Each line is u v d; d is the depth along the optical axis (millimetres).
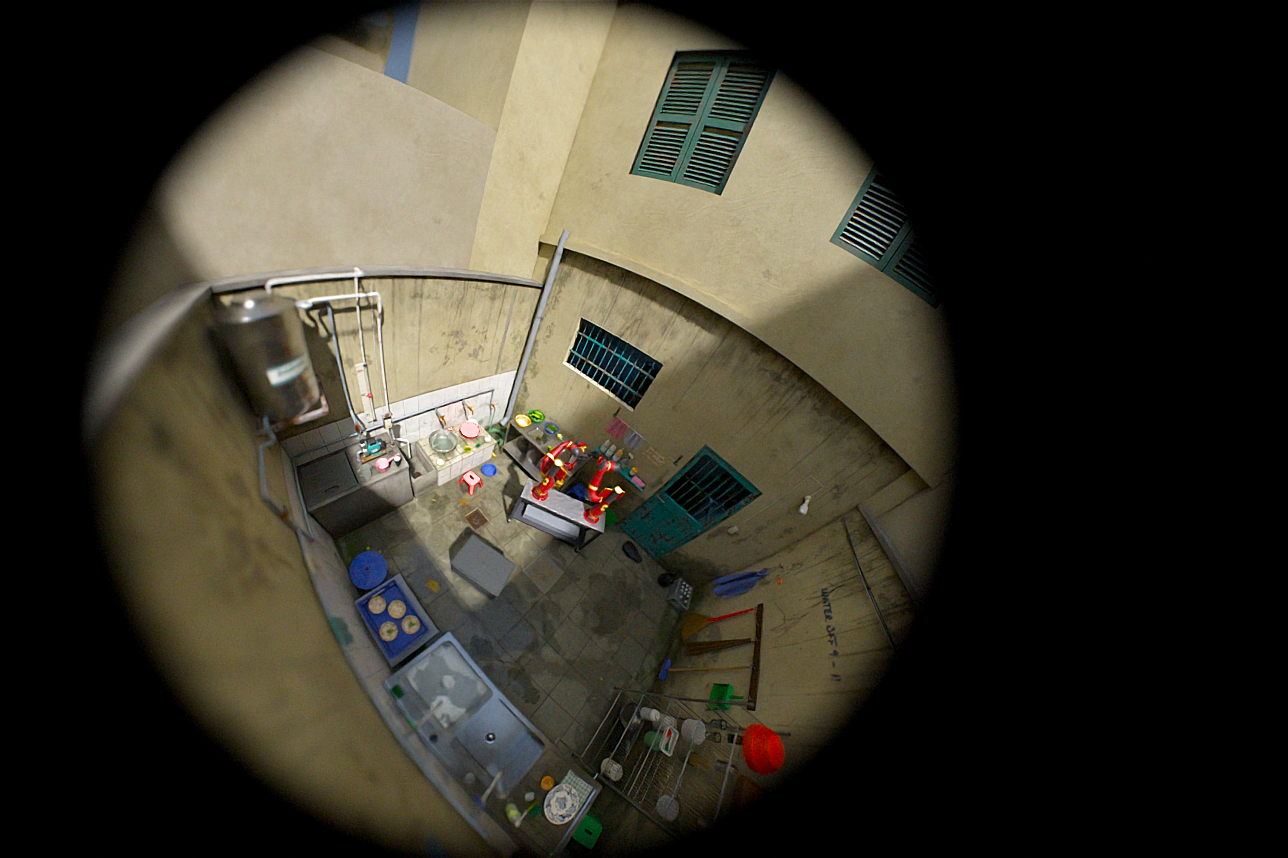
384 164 1097
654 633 2279
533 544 2930
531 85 1109
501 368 3511
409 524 2655
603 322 2555
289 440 1723
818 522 1416
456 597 2203
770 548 1836
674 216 1572
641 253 1944
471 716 998
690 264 1680
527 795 656
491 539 2834
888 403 831
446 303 2149
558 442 3432
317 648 674
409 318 1975
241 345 789
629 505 3174
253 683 284
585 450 2777
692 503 4255
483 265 2373
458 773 709
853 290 830
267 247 953
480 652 1843
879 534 794
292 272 1083
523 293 2778
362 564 1807
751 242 1245
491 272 2512
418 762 565
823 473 1337
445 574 2355
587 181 1918
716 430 2052
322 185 944
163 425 353
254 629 412
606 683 1786
